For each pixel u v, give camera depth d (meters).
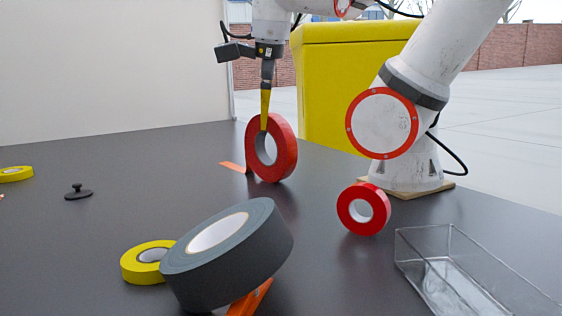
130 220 0.685
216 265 0.374
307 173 0.915
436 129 0.742
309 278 0.482
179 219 0.680
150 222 0.673
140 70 1.573
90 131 1.532
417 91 0.562
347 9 0.707
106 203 0.775
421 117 0.591
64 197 0.813
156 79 1.610
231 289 0.380
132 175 0.962
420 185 0.734
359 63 2.561
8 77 1.369
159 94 1.629
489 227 0.599
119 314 0.429
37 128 1.444
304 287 0.464
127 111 1.582
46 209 0.756
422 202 0.709
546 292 0.435
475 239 0.563
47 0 1.376
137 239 0.610
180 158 1.110
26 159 1.180
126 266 0.492
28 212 0.745
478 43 0.548
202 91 1.714
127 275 0.488
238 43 0.773
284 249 0.414
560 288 0.442
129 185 0.883
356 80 2.586
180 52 1.633
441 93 0.574
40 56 1.401
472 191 0.753
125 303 0.448
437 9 0.547
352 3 0.716
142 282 0.483
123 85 1.554
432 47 0.552
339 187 0.809
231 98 1.766
